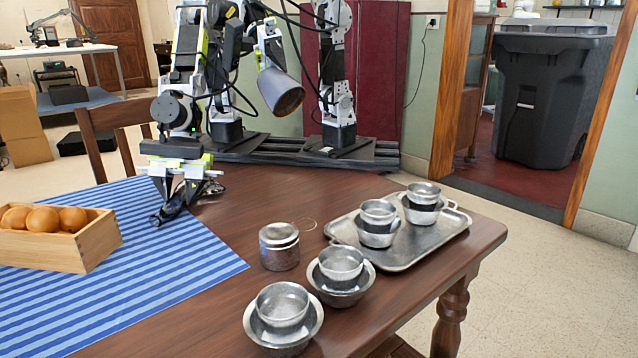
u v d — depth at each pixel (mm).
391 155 1115
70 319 534
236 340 499
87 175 3001
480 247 697
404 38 2533
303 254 683
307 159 1081
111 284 606
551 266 1839
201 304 564
